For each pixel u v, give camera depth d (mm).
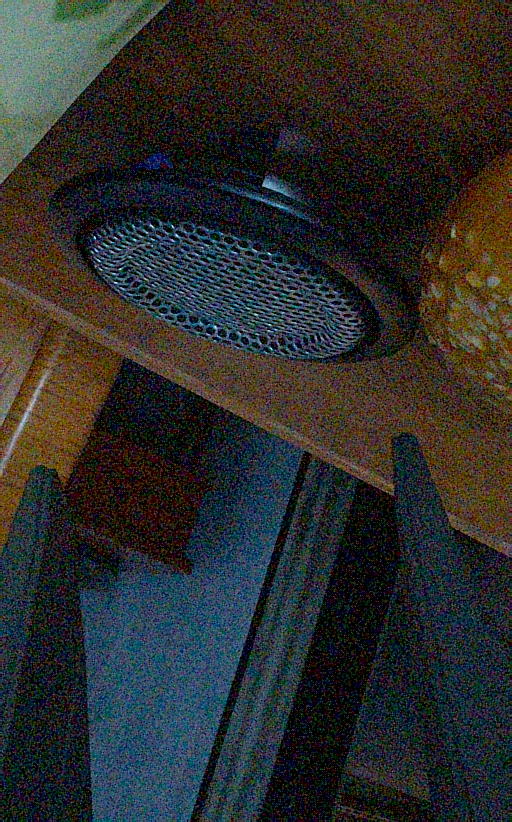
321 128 173
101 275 203
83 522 1529
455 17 142
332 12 148
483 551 1797
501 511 316
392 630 2007
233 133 181
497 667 133
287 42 156
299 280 180
